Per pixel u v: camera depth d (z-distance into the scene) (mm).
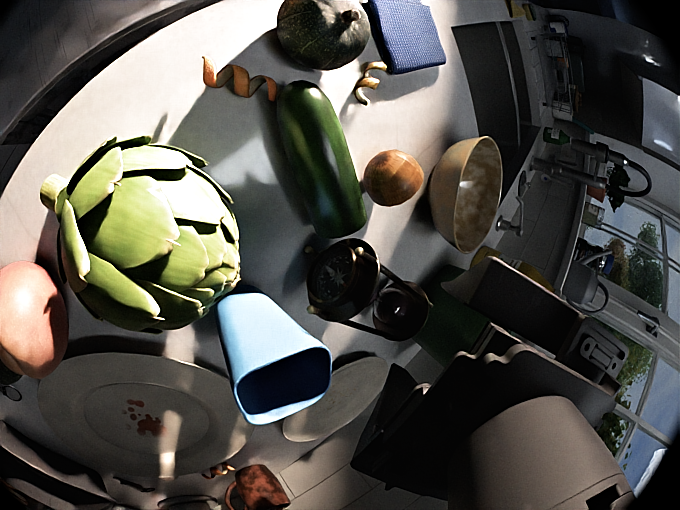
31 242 90
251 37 135
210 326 201
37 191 86
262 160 179
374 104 213
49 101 119
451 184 229
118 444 163
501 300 77
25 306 61
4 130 68
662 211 317
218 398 210
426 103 250
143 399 174
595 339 55
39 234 94
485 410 58
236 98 150
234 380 113
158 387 180
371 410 430
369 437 94
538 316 71
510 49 483
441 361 331
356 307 187
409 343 433
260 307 168
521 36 411
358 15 113
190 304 91
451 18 222
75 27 79
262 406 148
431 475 62
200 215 89
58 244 70
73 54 96
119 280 69
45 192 80
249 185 181
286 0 111
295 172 173
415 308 270
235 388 112
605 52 437
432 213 272
